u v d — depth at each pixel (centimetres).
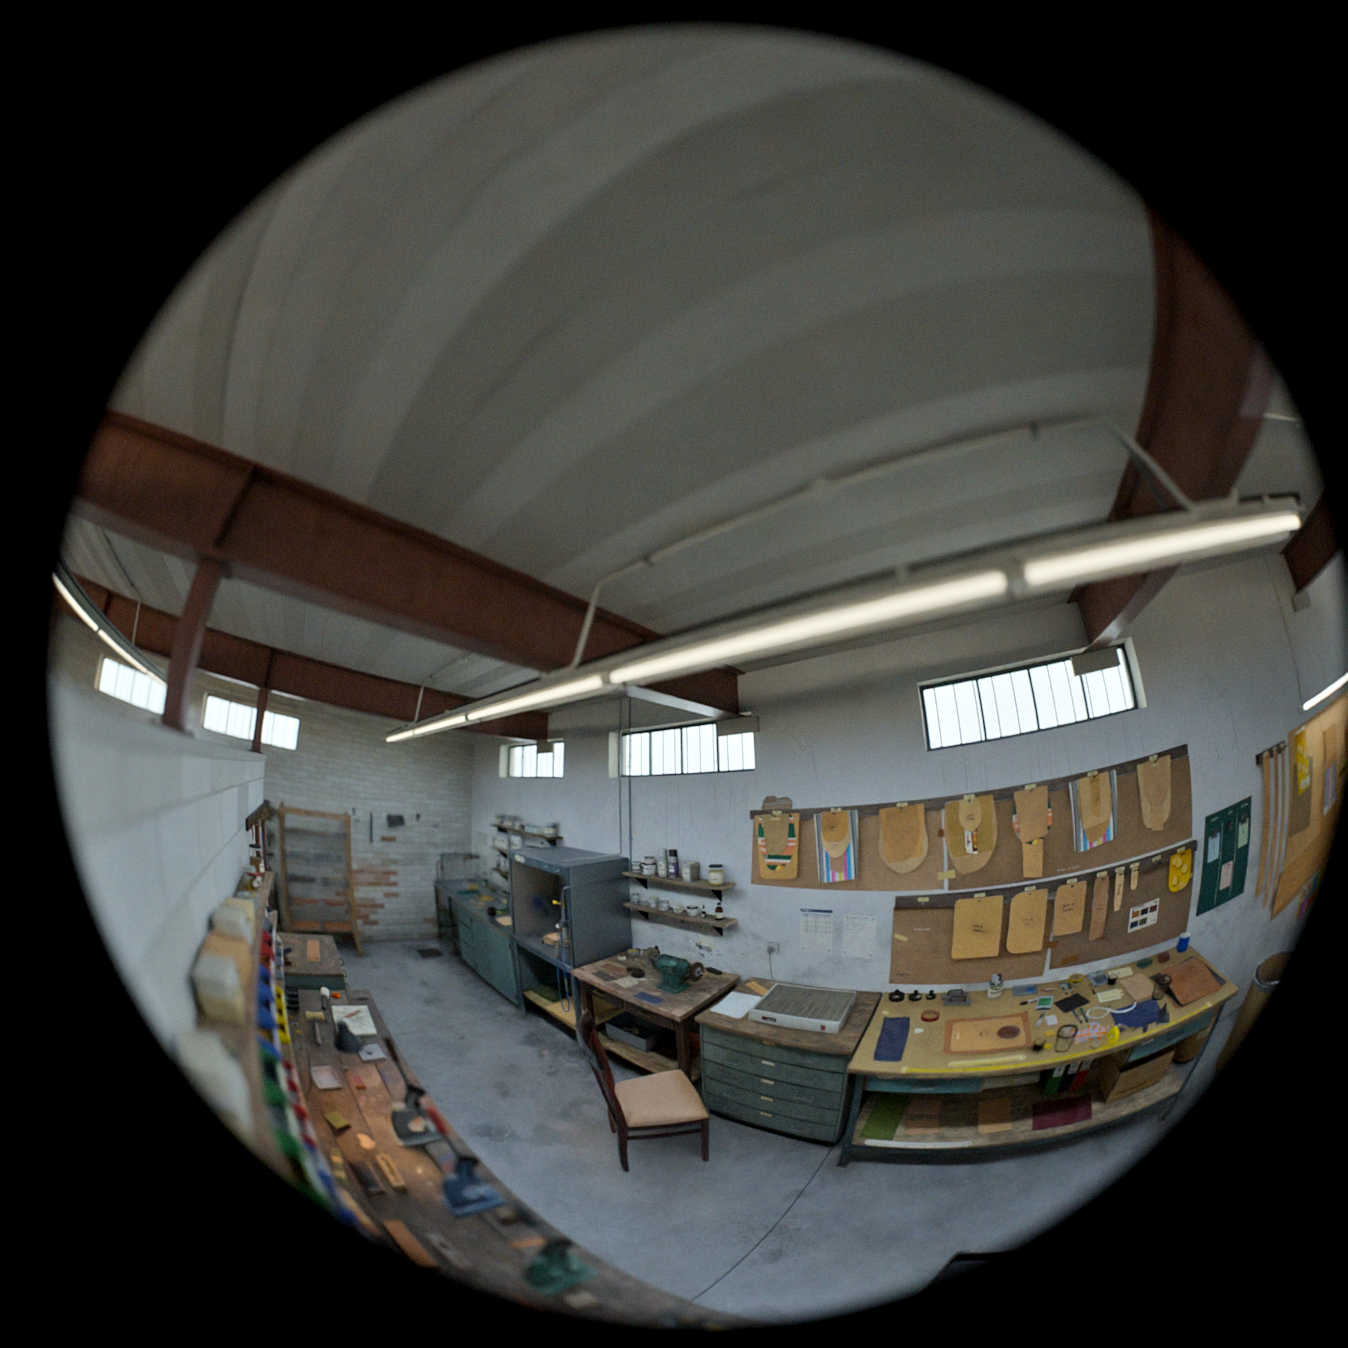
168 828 22.8
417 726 248.3
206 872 40.4
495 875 417.0
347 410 55.4
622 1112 106.1
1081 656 148.0
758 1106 129.8
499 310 46.6
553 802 372.4
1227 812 65.3
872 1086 98.8
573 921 241.0
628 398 73.3
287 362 33.9
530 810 394.1
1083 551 58.3
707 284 47.6
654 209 32.1
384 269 28.0
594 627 177.3
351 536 89.7
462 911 334.7
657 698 207.2
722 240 38.6
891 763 207.0
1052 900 131.3
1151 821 102.3
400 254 26.6
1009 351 48.6
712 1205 64.4
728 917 239.6
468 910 322.5
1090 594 134.9
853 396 71.3
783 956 211.5
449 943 372.7
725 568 146.1
